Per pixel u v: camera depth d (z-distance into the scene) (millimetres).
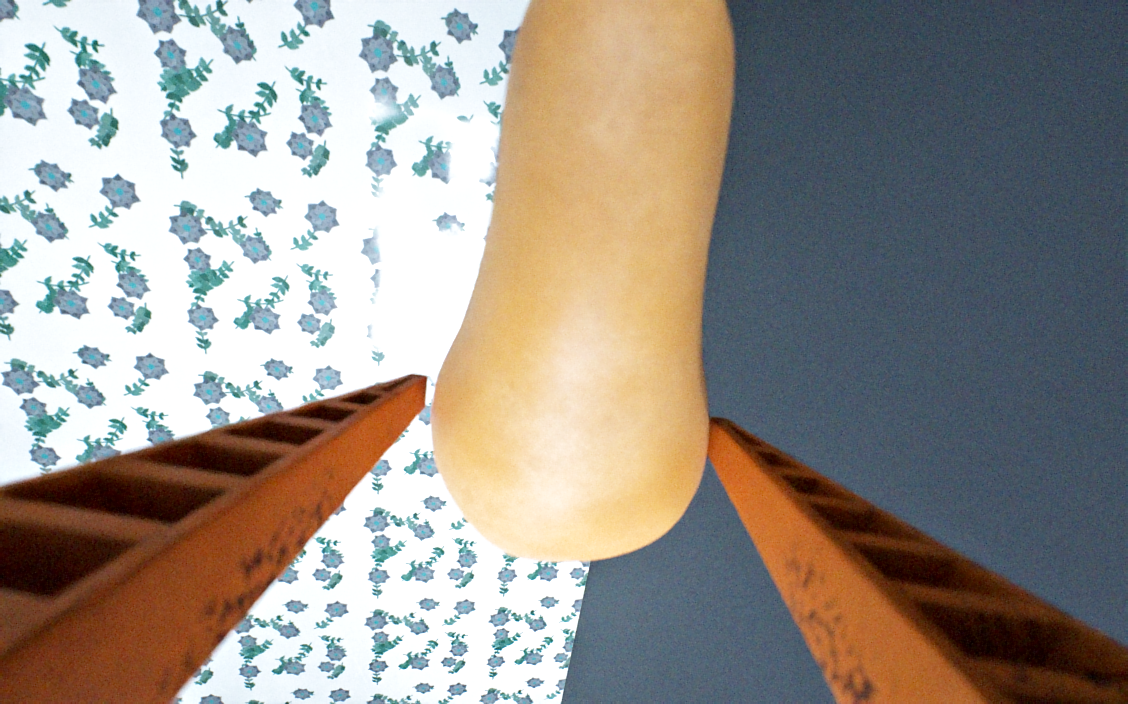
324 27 309
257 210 343
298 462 54
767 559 66
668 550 322
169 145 321
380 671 531
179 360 374
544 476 74
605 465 73
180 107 314
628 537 82
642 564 366
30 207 323
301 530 57
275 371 389
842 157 191
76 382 370
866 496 166
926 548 53
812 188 208
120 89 306
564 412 69
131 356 368
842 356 183
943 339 143
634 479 75
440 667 542
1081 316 111
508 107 58
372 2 308
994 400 128
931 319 148
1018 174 127
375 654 520
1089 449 107
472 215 365
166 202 333
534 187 57
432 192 355
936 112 152
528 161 56
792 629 197
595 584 487
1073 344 112
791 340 213
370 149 339
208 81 311
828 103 202
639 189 53
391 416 83
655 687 324
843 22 197
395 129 337
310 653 507
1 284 338
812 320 201
